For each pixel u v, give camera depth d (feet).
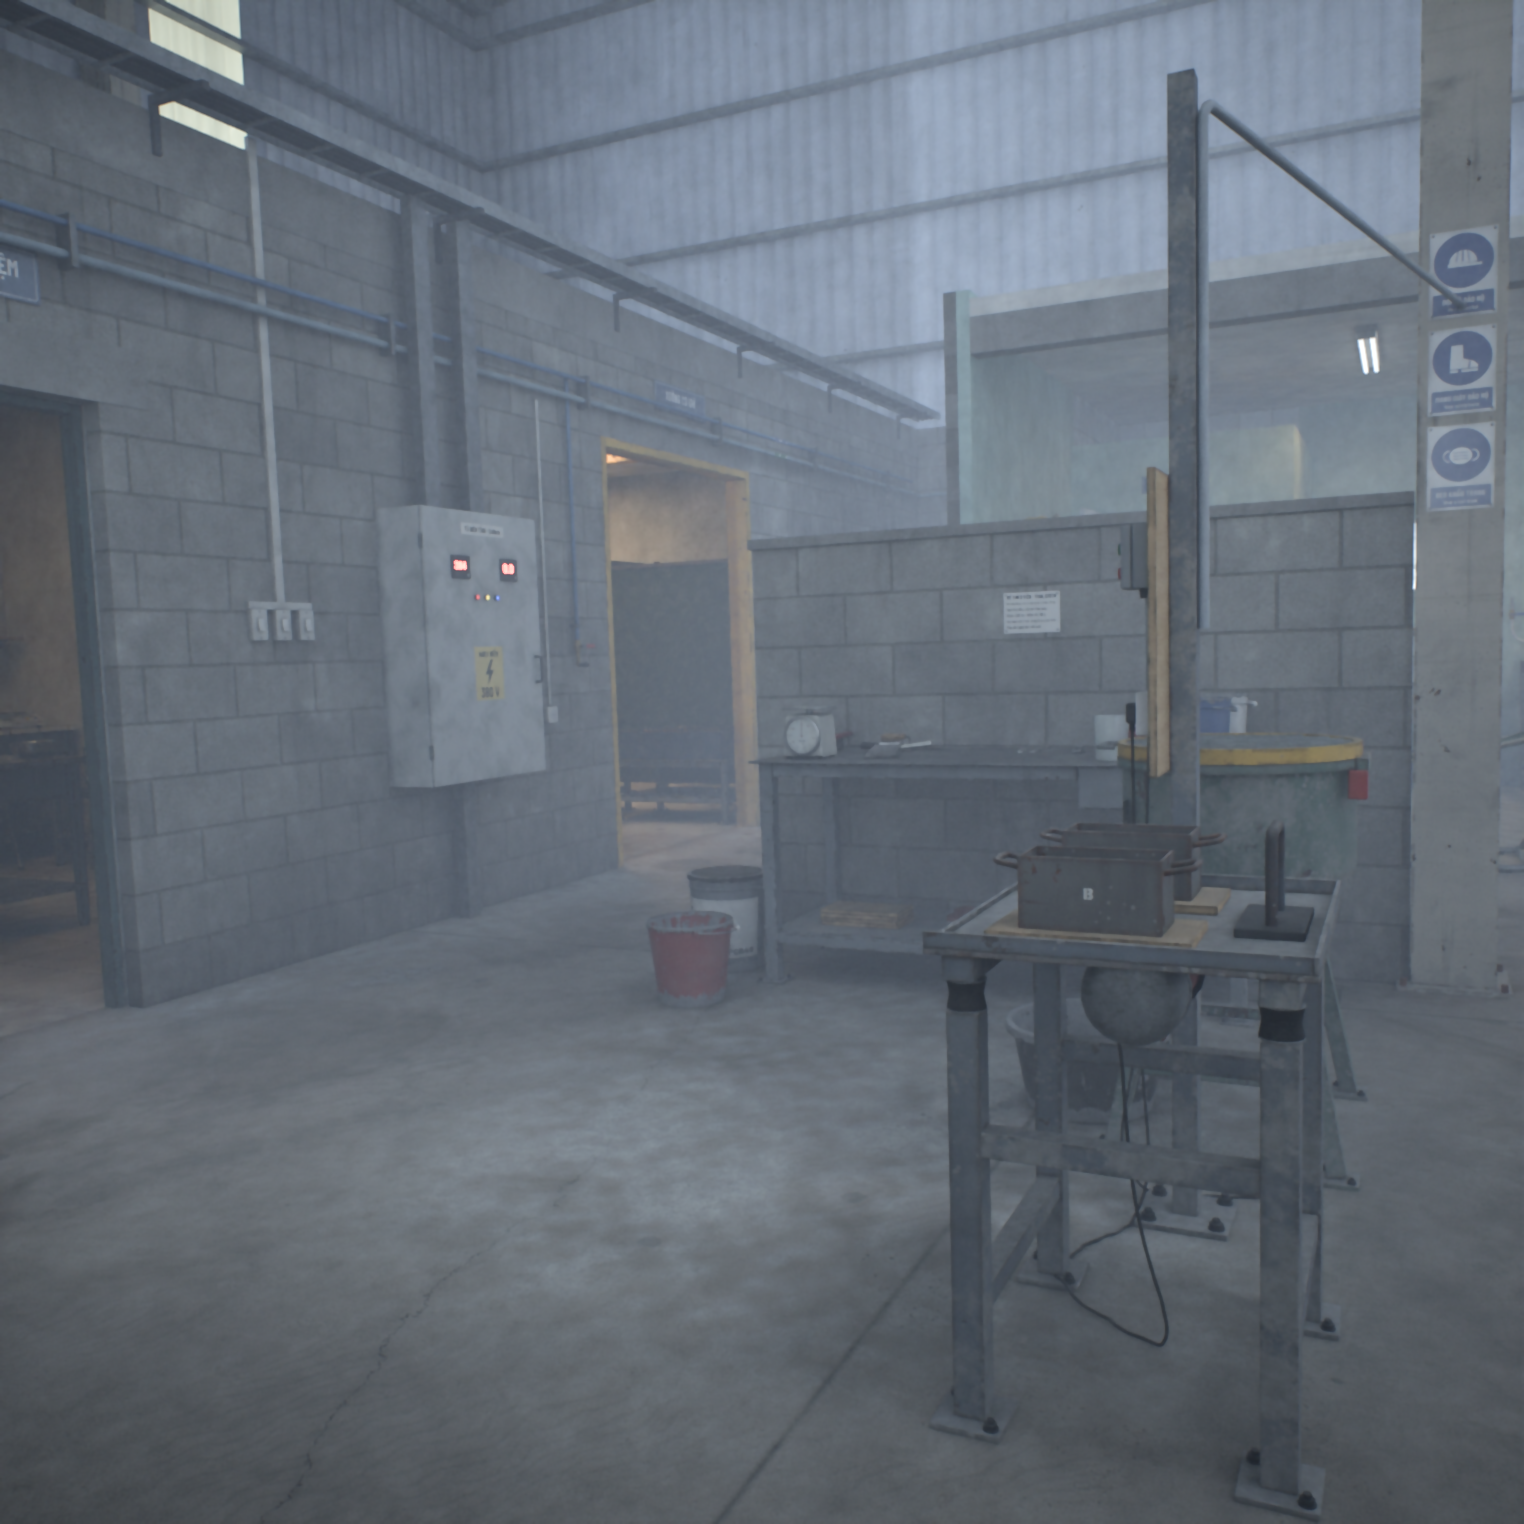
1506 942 16.299
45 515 28.579
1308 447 34.104
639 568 33.366
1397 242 20.704
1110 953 5.922
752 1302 7.837
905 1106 11.118
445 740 18.600
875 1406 6.718
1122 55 35.674
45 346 13.998
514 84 44.180
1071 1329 7.413
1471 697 13.814
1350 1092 11.013
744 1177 9.715
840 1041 13.031
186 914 15.699
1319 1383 6.800
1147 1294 7.784
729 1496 6.036
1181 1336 7.302
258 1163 10.290
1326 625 14.498
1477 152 13.341
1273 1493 5.886
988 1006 14.132
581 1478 6.203
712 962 14.416
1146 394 31.753
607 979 15.850
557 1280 8.192
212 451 15.972
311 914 17.490
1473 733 13.837
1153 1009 6.312
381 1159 10.293
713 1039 13.234
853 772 14.805
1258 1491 5.903
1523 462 32.042
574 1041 13.315
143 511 15.111
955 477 24.172
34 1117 11.529
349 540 18.049
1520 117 31.832
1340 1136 10.148
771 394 29.858
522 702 20.206
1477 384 13.523
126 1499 6.152
